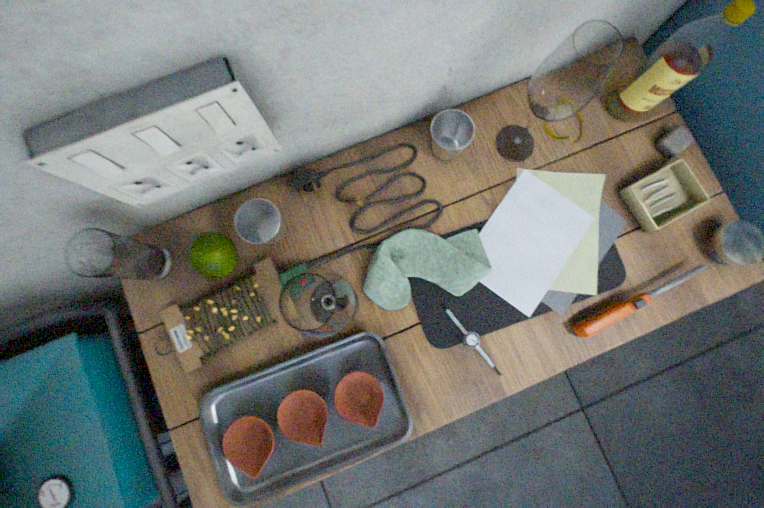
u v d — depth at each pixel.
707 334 1.325
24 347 0.911
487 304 0.541
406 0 0.336
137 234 0.558
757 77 0.511
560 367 0.532
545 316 0.542
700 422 1.283
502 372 0.530
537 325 0.540
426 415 0.522
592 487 1.252
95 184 0.354
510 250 0.551
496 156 0.577
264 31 0.305
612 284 0.546
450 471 1.258
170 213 0.548
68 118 0.301
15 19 0.219
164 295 0.545
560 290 0.543
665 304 0.545
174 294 0.545
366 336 0.523
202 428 0.519
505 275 0.546
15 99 0.272
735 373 1.306
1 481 0.534
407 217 0.562
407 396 0.525
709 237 0.549
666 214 0.560
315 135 0.504
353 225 0.557
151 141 0.326
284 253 0.554
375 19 0.343
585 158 0.577
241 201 0.565
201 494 0.506
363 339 0.532
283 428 0.492
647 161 0.576
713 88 0.575
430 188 0.569
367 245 0.550
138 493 0.564
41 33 0.235
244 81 0.351
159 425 0.790
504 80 0.576
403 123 0.579
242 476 0.509
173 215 0.558
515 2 0.402
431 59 0.442
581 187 0.565
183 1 0.254
